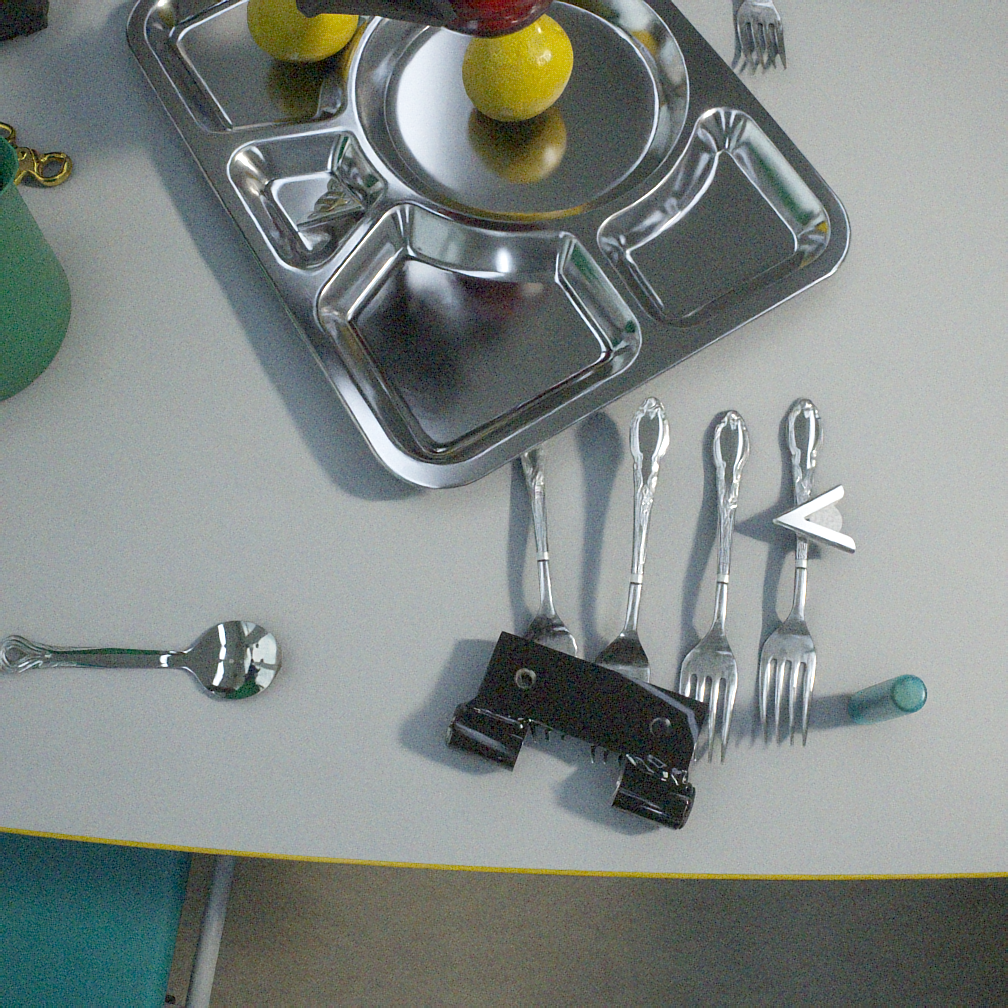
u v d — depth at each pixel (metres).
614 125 0.664
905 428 0.618
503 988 1.228
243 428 0.619
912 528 0.603
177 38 0.686
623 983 1.229
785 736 0.574
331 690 0.581
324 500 0.608
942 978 1.224
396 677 0.583
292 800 0.567
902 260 0.646
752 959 1.235
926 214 0.654
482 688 0.561
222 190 0.632
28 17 0.680
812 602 0.593
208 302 0.639
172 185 0.659
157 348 0.631
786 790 0.567
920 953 1.233
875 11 0.695
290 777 0.570
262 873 1.262
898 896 1.251
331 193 0.641
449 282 0.634
